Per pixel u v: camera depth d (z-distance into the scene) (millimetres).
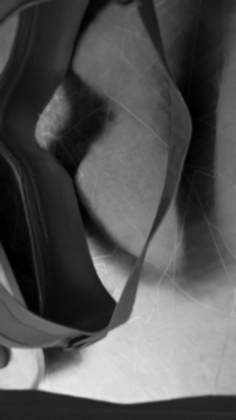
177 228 374
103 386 437
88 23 383
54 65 397
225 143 344
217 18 332
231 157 344
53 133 418
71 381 455
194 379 389
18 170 426
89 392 446
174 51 352
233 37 329
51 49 395
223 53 334
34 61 408
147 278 395
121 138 386
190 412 84
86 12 383
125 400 427
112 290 414
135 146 380
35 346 377
